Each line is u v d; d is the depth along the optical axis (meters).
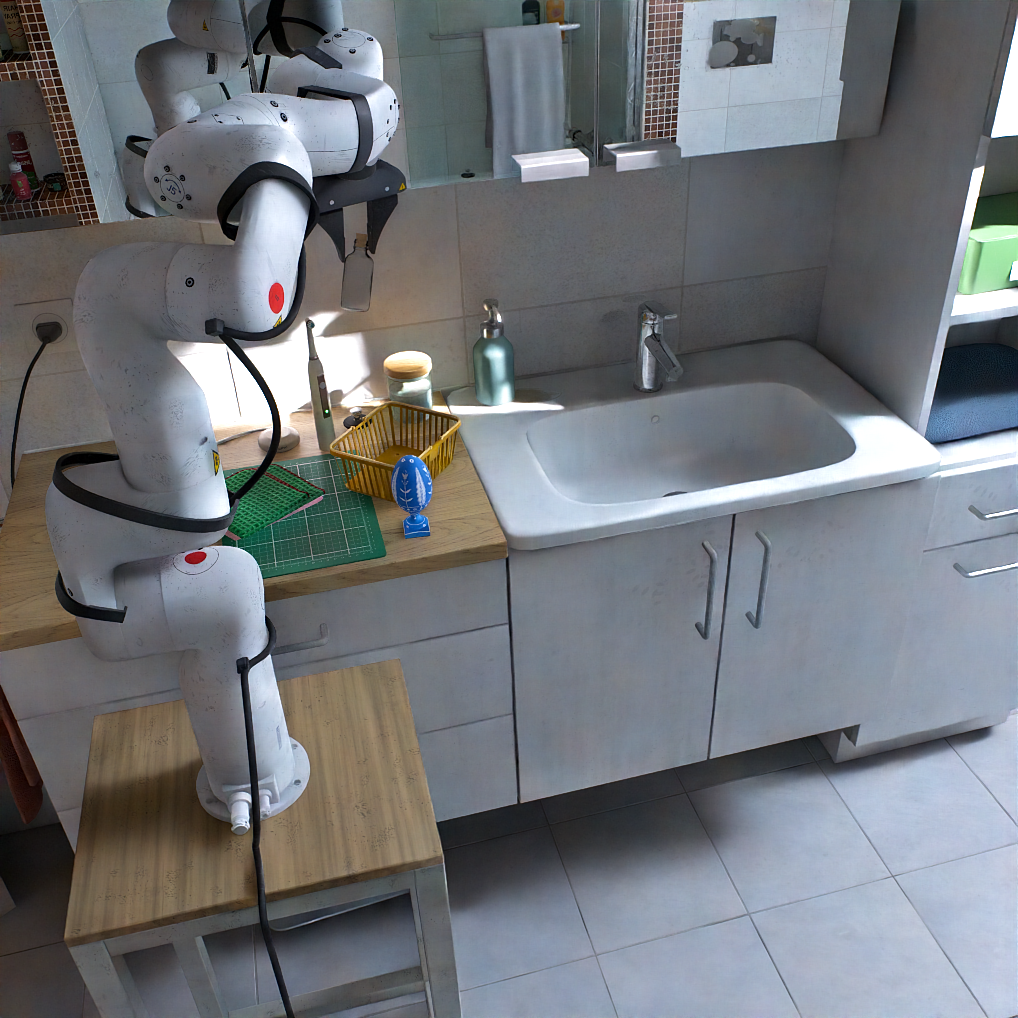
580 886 1.956
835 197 1.795
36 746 1.419
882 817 2.063
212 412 1.718
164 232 1.540
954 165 1.481
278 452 1.638
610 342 1.839
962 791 2.110
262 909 1.012
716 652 1.666
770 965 1.808
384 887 1.071
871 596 1.688
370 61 1.128
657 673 1.658
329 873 1.047
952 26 1.434
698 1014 1.740
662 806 2.106
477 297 1.726
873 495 1.564
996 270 1.620
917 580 1.857
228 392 1.706
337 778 1.151
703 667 1.678
